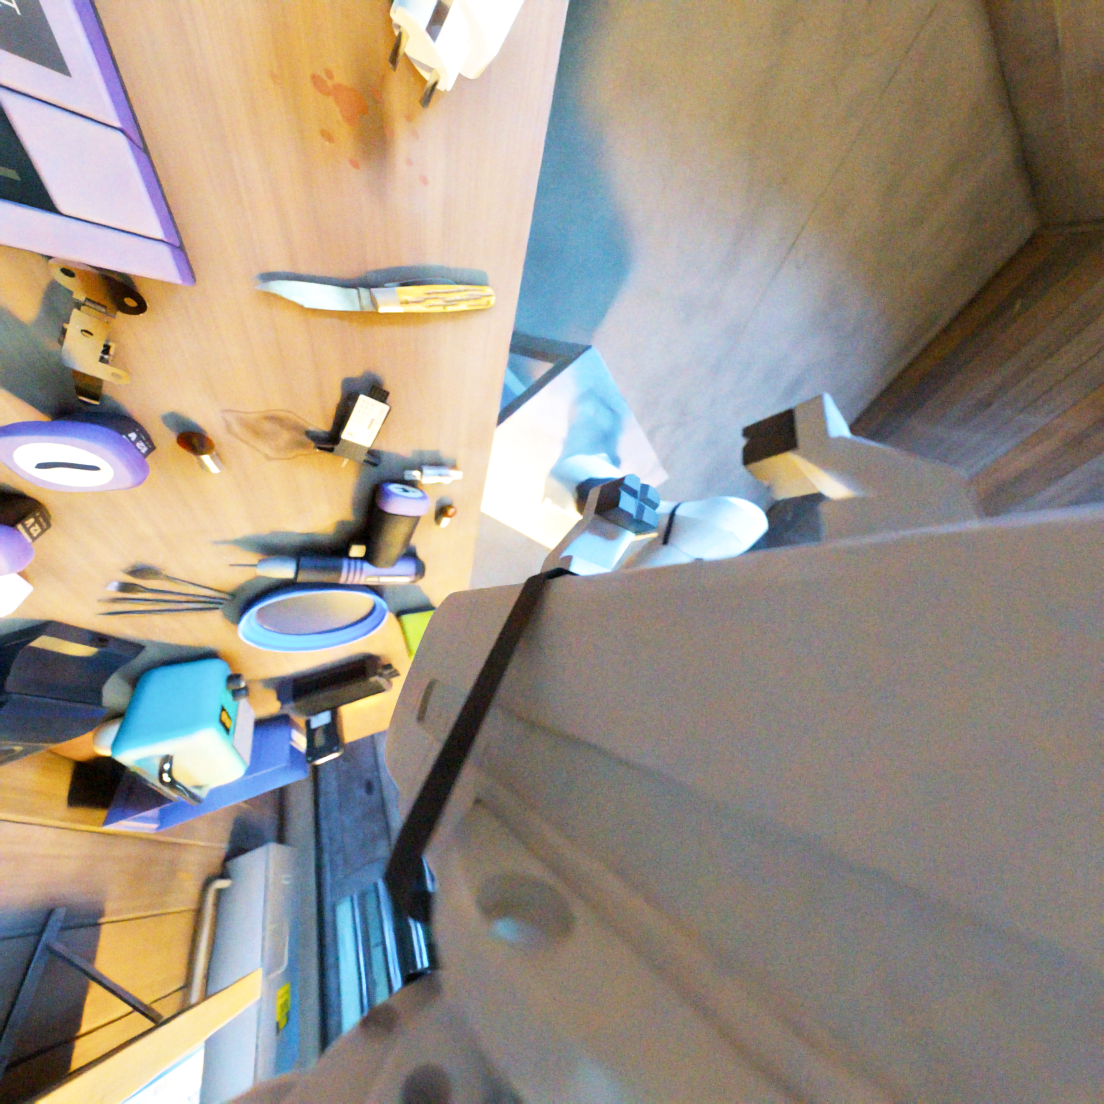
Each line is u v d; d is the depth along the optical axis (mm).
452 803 64
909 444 2226
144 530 330
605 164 847
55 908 470
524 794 56
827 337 1660
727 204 1031
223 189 207
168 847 710
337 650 609
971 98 1097
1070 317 1682
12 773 451
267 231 226
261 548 397
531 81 225
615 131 810
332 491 381
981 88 1087
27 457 203
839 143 1034
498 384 368
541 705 61
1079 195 1466
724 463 2133
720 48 780
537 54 218
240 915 827
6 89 138
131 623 399
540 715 60
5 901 415
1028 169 1398
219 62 178
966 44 978
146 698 409
